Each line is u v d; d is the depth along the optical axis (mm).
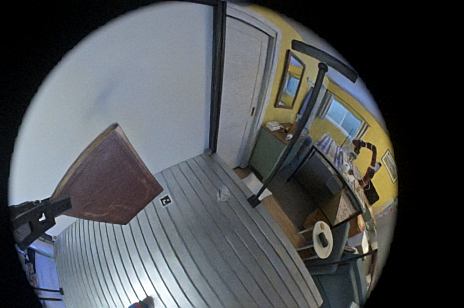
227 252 459
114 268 387
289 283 351
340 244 636
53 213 52
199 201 587
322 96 1256
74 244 402
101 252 417
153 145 531
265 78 703
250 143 1486
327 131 1774
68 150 247
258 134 1406
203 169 696
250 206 572
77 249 391
